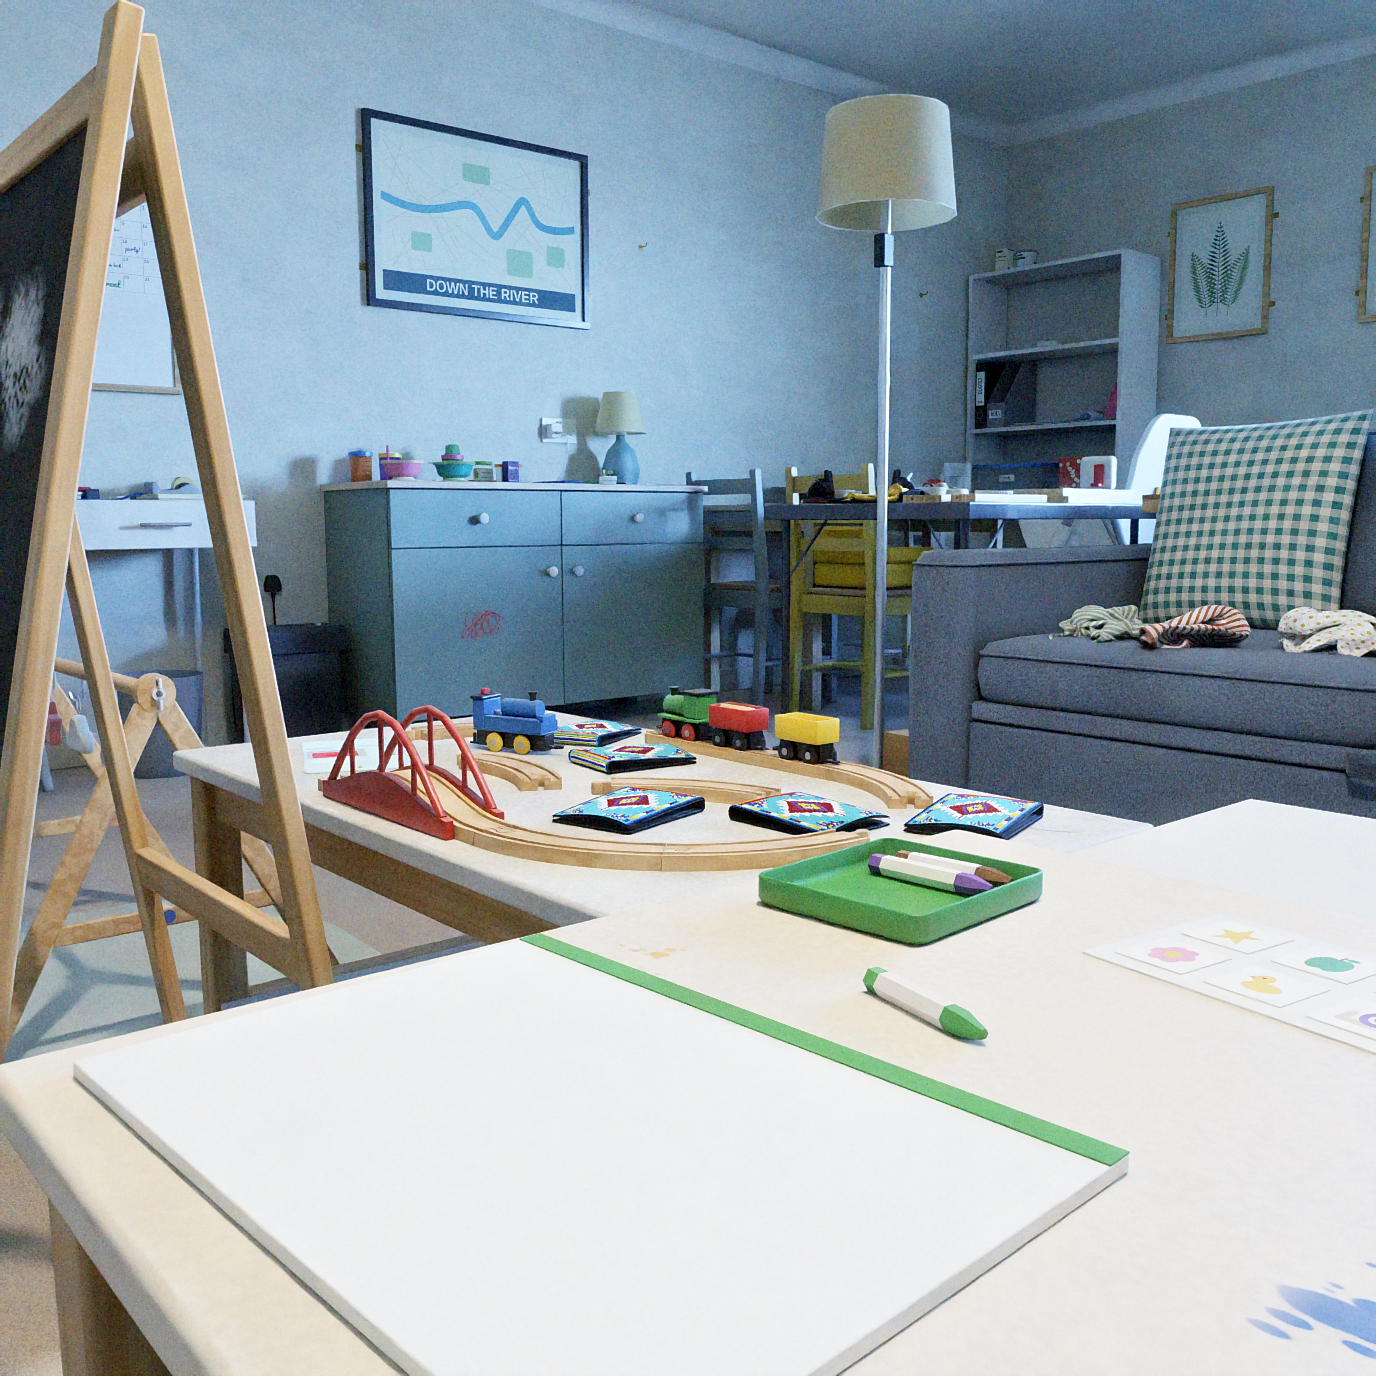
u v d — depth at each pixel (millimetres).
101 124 846
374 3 4008
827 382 5456
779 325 5247
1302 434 2607
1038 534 4059
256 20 3779
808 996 541
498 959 571
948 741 2584
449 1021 500
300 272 3940
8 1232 1240
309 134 3916
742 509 4815
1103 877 719
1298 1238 355
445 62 4184
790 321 5285
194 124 3694
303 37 3874
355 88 3996
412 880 1114
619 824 1092
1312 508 2546
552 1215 359
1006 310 6135
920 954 593
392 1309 316
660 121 4765
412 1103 429
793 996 541
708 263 4976
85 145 868
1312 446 2576
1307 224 5077
